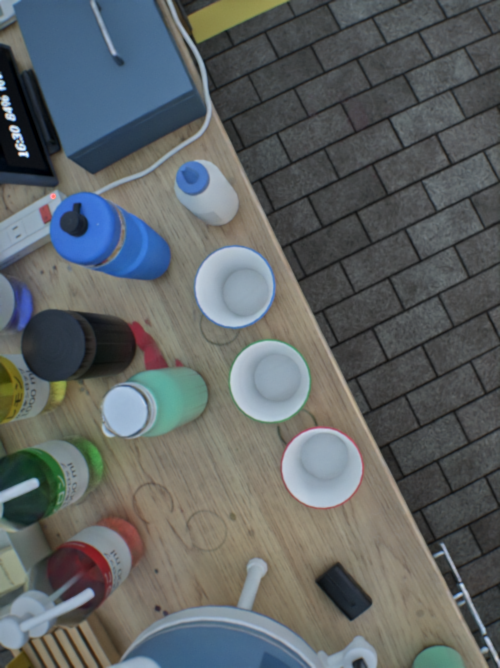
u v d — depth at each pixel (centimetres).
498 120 174.6
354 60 176.0
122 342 75.2
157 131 80.0
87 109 73.8
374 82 175.3
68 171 82.2
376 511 79.4
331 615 78.5
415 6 176.8
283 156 173.9
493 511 168.1
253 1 176.9
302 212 172.9
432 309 171.2
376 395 169.8
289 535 79.2
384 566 79.0
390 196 173.2
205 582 78.8
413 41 176.1
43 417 80.1
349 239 172.4
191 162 67.7
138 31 74.5
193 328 80.9
